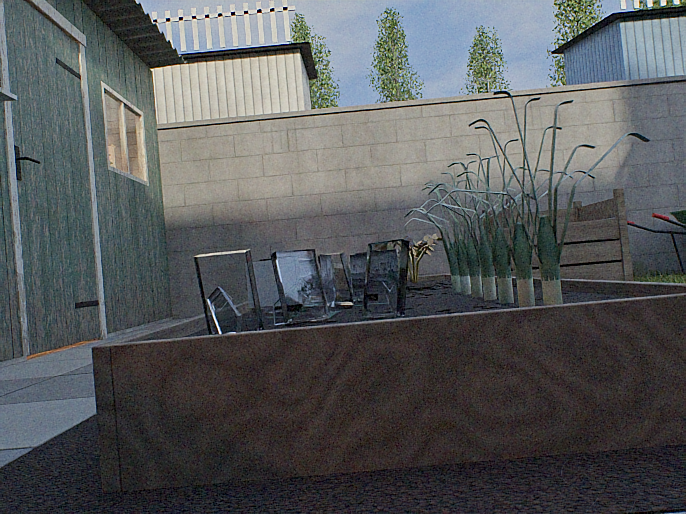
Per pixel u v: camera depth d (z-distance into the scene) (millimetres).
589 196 5528
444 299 1792
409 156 5566
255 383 918
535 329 913
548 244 1107
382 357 916
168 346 922
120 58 4755
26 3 3366
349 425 914
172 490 901
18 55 3230
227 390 919
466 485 816
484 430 911
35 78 3392
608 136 5540
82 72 4009
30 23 3391
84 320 3733
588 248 4612
